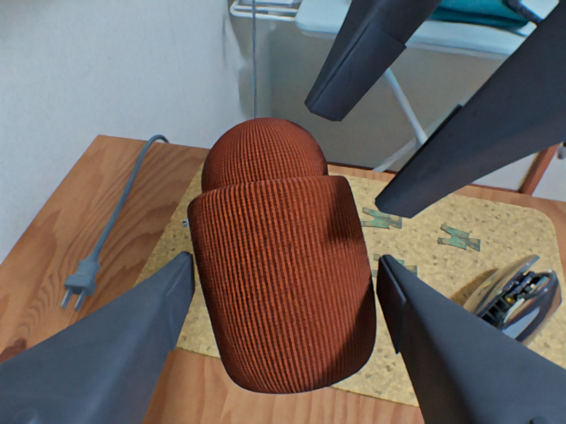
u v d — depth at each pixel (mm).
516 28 731
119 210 418
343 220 139
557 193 1429
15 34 359
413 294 121
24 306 355
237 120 1085
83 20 447
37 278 374
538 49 86
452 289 356
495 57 719
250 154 139
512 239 389
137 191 444
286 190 132
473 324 105
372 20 125
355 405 300
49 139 431
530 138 93
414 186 108
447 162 101
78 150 483
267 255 131
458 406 81
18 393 77
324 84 137
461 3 694
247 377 137
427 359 100
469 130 97
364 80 140
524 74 88
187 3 690
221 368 320
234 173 140
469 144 97
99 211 426
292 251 132
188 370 319
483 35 710
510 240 388
